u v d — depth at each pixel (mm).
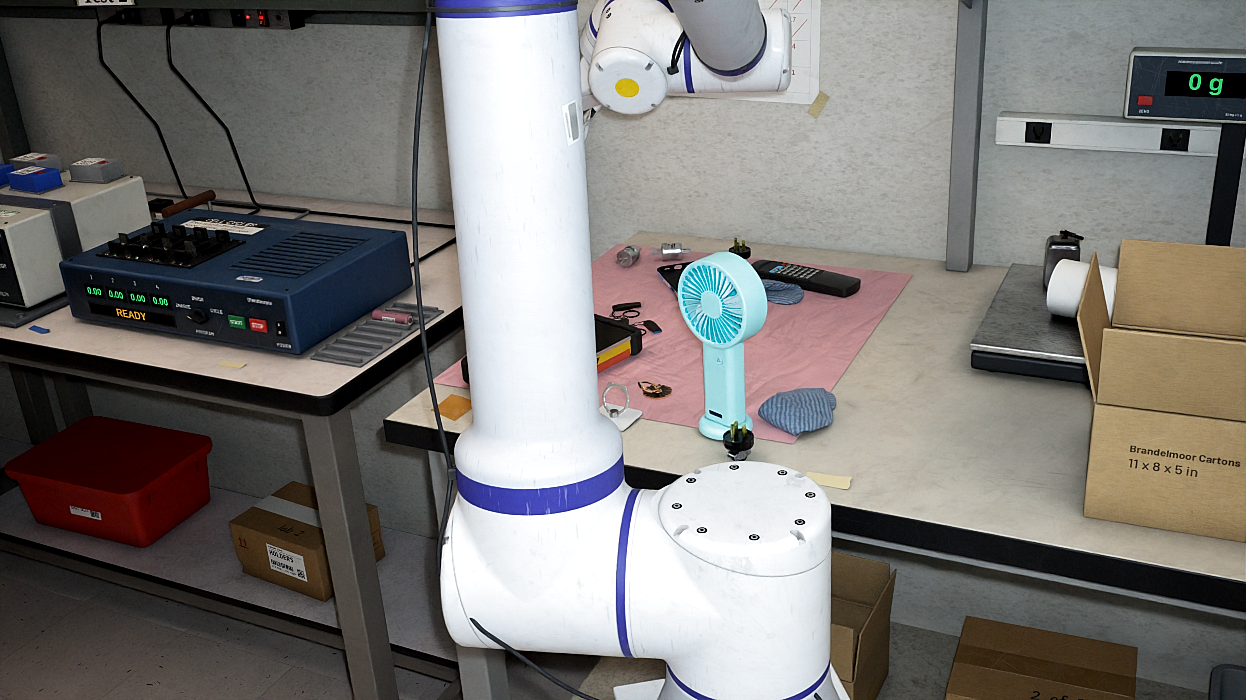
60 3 2112
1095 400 1201
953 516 1266
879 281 1873
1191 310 1320
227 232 1906
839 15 1878
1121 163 1781
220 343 1814
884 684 2073
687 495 1123
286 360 1742
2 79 2725
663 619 1082
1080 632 2112
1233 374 1111
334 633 2320
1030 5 1751
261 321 1734
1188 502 1197
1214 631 2002
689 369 1627
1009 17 1770
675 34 1482
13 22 2689
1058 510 1264
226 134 2539
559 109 995
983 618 2187
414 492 2711
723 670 1094
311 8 1879
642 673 2138
